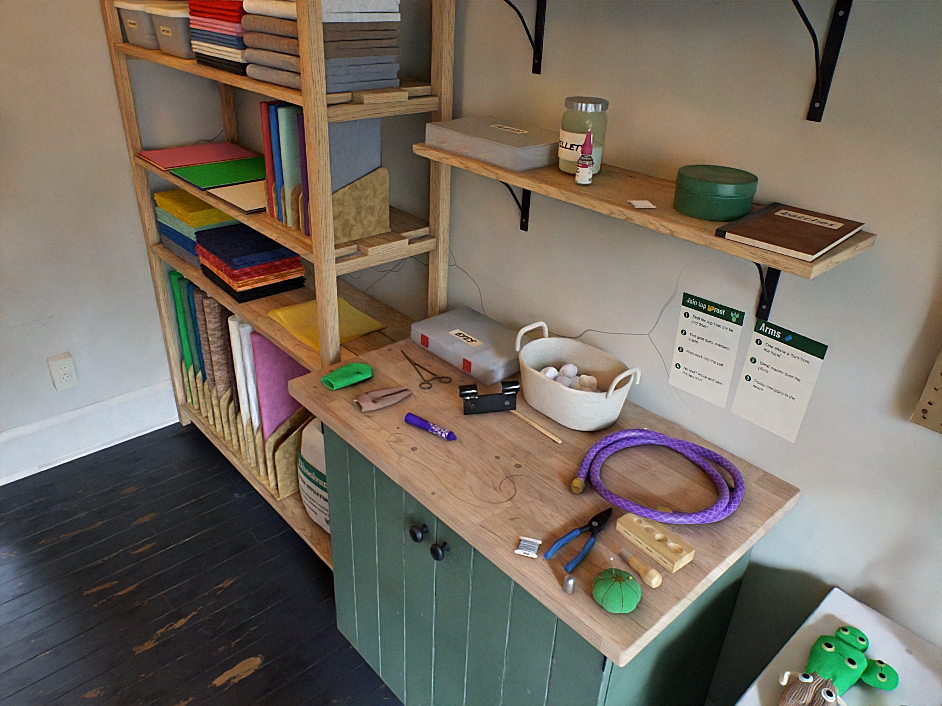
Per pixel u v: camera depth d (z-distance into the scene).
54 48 2.095
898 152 1.009
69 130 2.202
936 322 1.037
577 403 1.350
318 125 1.415
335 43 1.433
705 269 1.297
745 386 1.306
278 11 1.435
